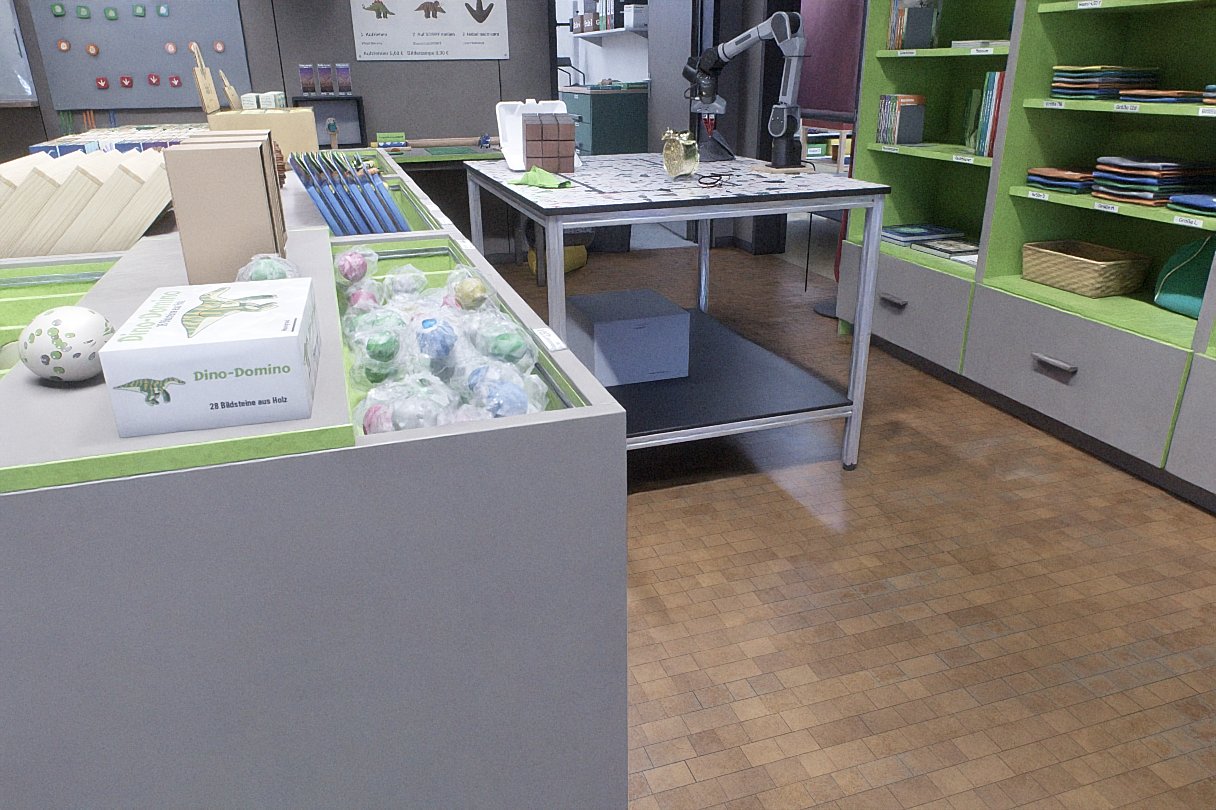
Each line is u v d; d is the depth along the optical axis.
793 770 1.517
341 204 1.488
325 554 0.657
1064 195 2.706
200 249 0.998
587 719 0.798
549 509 0.705
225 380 0.614
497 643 0.736
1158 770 1.506
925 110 3.663
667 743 1.581
